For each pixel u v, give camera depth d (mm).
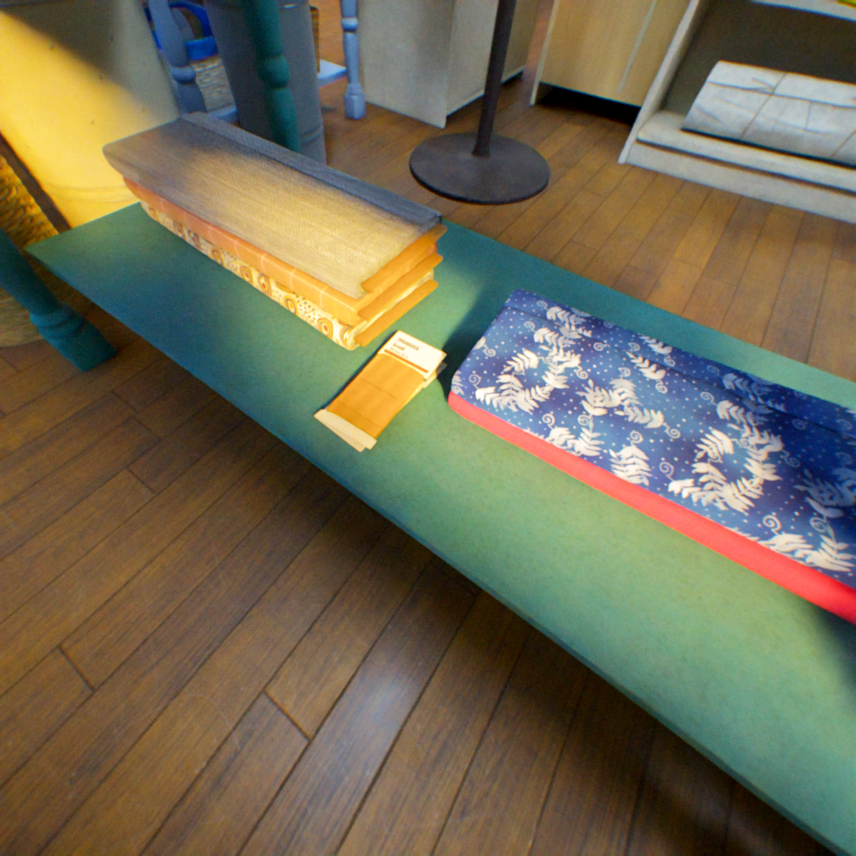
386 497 414
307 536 588
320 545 581
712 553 394
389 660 503
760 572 373
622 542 397
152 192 599
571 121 1501
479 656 509
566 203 1166
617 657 340
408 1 1254
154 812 424
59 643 503
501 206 1145
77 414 693
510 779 445
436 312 580
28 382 728
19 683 481
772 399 410
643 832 429
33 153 724
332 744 455
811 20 1077
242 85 910
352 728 464
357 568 565
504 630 527
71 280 588
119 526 586
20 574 547
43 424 679
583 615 357
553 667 505
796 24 1095
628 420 390
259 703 474
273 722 465
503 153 1261
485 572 375
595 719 478
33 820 419
